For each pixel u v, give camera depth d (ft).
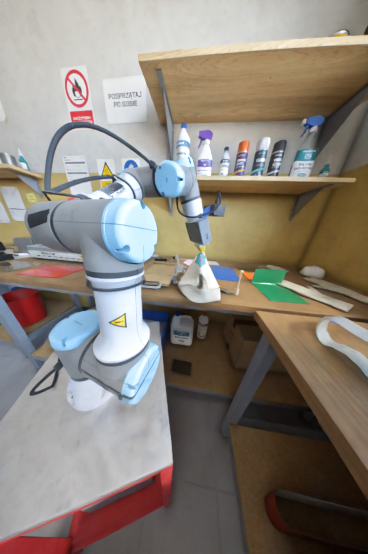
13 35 2.255
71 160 2.946
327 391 0.637
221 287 1.768
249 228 3.007
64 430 0.750
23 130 2.841
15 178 3.288
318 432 1.858
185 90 1.830
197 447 2.017
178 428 2.209
